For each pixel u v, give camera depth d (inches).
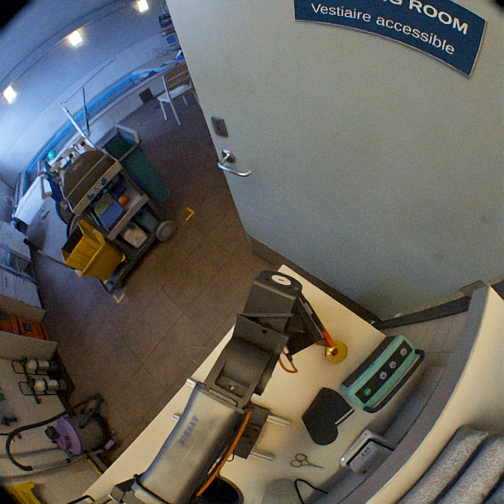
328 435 17.90
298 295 10.41
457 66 4.63
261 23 9.28
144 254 70.38
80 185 35.93
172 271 66.66
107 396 51.41
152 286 65.39
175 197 78.60
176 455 5.39
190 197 77.57
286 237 41.35
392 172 15.09
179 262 67.61
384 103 10.58
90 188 39.00
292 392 20.58
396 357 17.02
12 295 46.90
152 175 53.46
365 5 4.79
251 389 7.42
